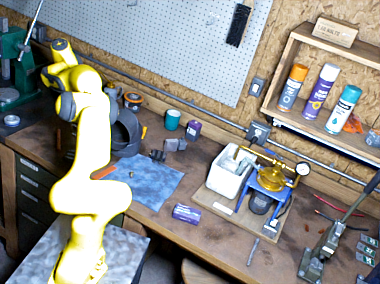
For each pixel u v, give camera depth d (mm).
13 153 1725
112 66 2178
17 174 1794
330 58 1618
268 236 1513
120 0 1932
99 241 1261
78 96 1248
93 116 1177
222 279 1652
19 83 1915
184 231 1453
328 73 1451
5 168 1804
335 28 1358
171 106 2084
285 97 1541
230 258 1395
